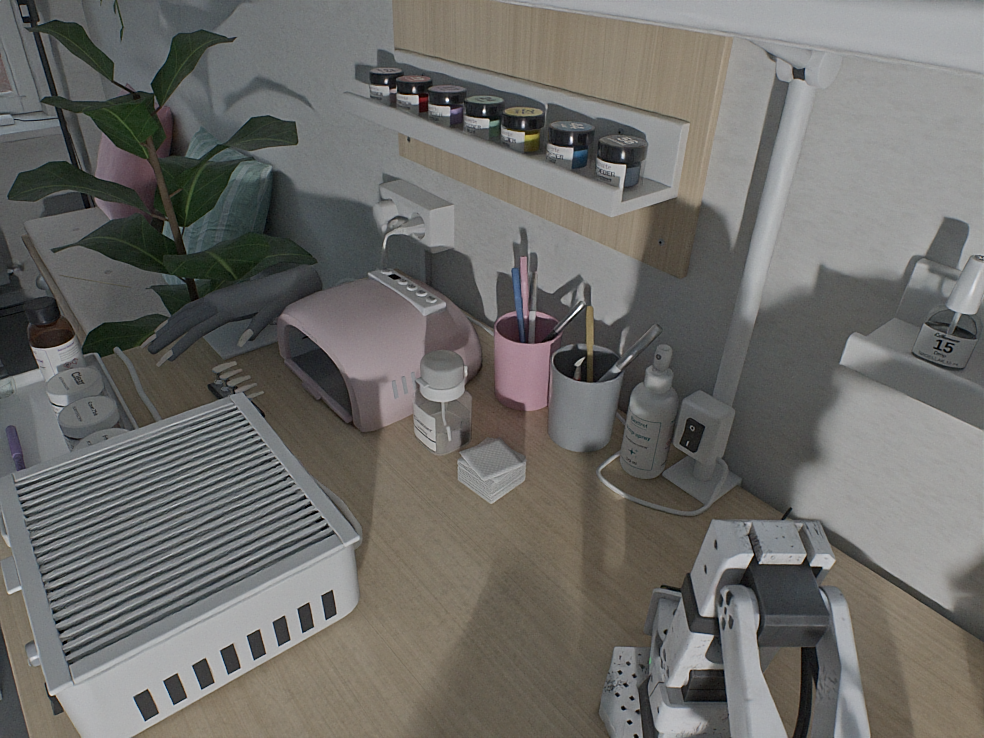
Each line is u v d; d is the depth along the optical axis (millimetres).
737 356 622
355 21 1007
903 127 491
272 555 530
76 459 587
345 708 501
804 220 575
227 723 488
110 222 1221
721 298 668
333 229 1308
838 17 180
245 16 1299
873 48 176
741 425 701
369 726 490
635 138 630
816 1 183
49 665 424
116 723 453
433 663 533
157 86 996
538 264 868
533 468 727
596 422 725
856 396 591
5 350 2285
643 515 673
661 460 703
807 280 591
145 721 469
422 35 875
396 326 779
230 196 1429
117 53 2127
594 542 642
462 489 698
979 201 469
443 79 852
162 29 1708
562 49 703
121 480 603
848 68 507
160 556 501
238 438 617
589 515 671
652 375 660
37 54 2270
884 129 502
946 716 503
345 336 757
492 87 787
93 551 506
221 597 472
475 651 543
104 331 1057
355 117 1102
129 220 1203
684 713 394
